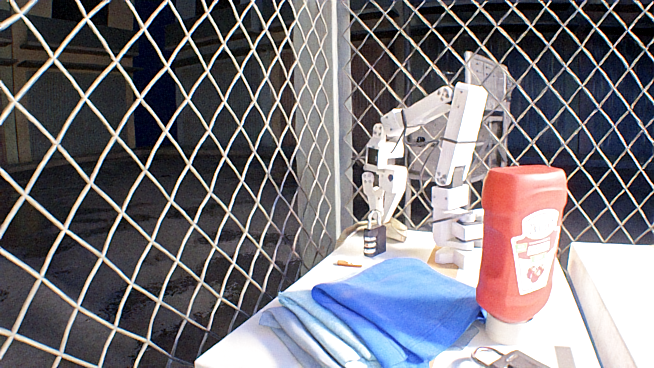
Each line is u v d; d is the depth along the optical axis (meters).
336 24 0.750
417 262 0.450
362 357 0.291
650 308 0.319
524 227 0.279
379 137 0.580
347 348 0.290
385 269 0.431
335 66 0.756
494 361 0.258
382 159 0.582
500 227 0.285
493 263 0.299
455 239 0.519
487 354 0.294
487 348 0.285
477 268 0.489
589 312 0.395
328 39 0.744
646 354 0.250
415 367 0.280
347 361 0.273
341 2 0.738
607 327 0.321
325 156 0.788
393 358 0.278
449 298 0.362
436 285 0.389
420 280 0.400
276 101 0.573
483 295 0.303
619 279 0.400
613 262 0.457
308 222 0.831
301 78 0.784
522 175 0.273
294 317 0.348
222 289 0.471
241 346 0.320
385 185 0.597
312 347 0.291
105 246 0.308
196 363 0.293
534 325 0.330
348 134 0.781
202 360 0.294
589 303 0.403
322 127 0.781
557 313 0.346
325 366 0.267
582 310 0.428
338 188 0.800
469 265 0.488
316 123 0.785
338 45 0.765
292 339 0.322
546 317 0.342
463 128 0.470
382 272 0.426
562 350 0.280
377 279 0.412
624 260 0.458
